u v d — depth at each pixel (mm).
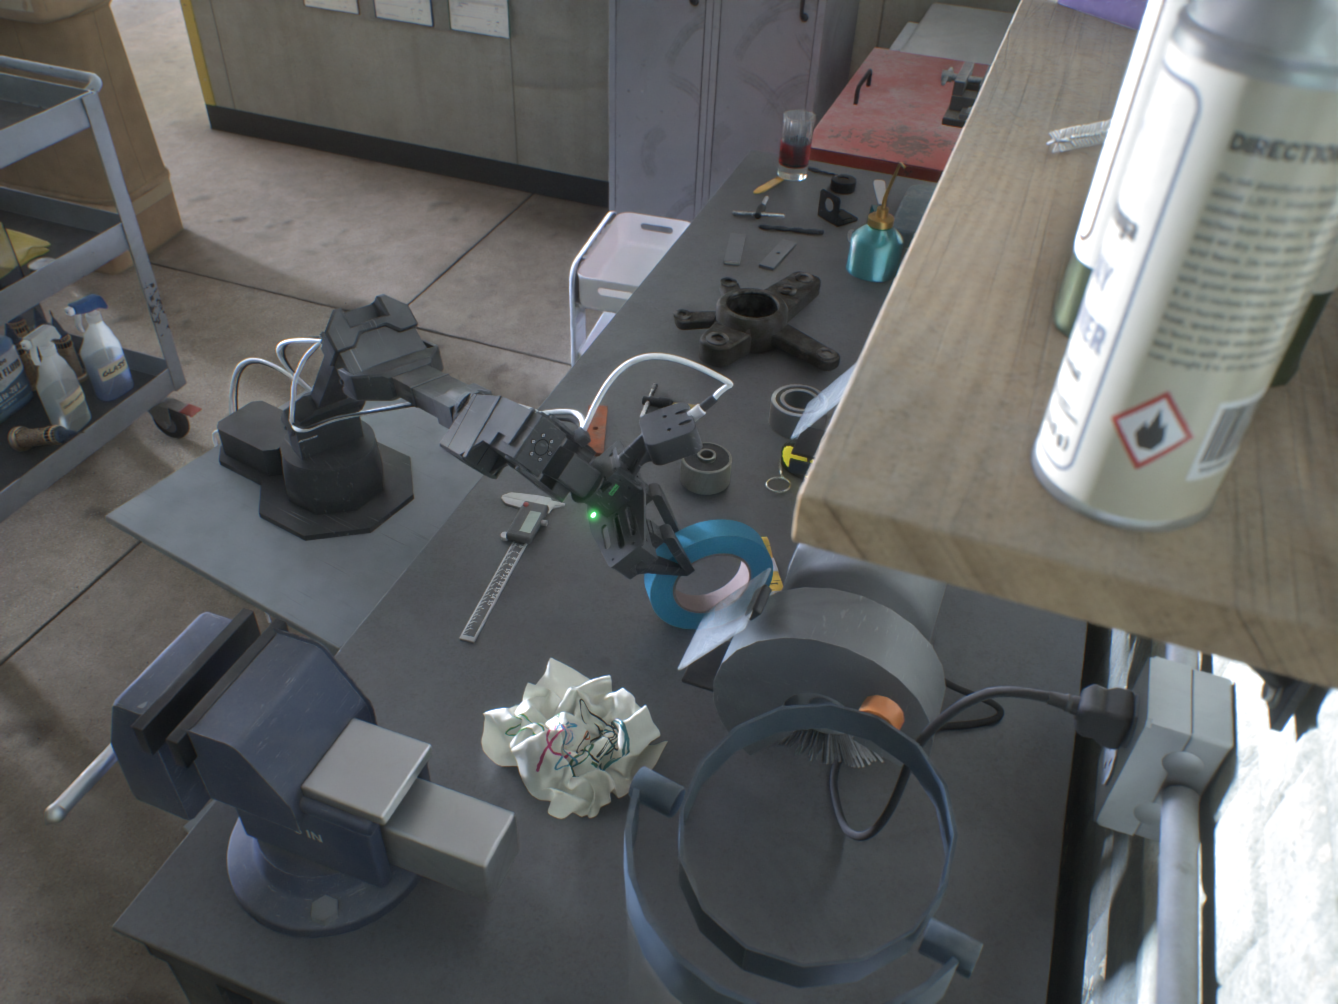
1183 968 554
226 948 834
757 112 2958
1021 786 971
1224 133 296
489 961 833
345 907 846
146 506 1451
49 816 816
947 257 532
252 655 813
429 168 4003
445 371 3018
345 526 1420
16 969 1702
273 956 831
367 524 1424
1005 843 926
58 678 2147
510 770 967
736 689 852
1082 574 366
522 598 1130
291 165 4027
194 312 3214
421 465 1536
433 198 3852
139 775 837
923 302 497
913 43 2693
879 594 872
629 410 1393
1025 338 476
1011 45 787
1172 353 336
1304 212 301
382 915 857
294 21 3833
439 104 3826
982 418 429
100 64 3072
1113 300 344
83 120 2226
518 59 3611
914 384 446
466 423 965
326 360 1234
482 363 3054
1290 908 481
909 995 593
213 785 798
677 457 935
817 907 876
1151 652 911
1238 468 409
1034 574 373
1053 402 389
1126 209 333
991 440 418
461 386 1037
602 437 1337
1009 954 850
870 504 386
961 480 398
